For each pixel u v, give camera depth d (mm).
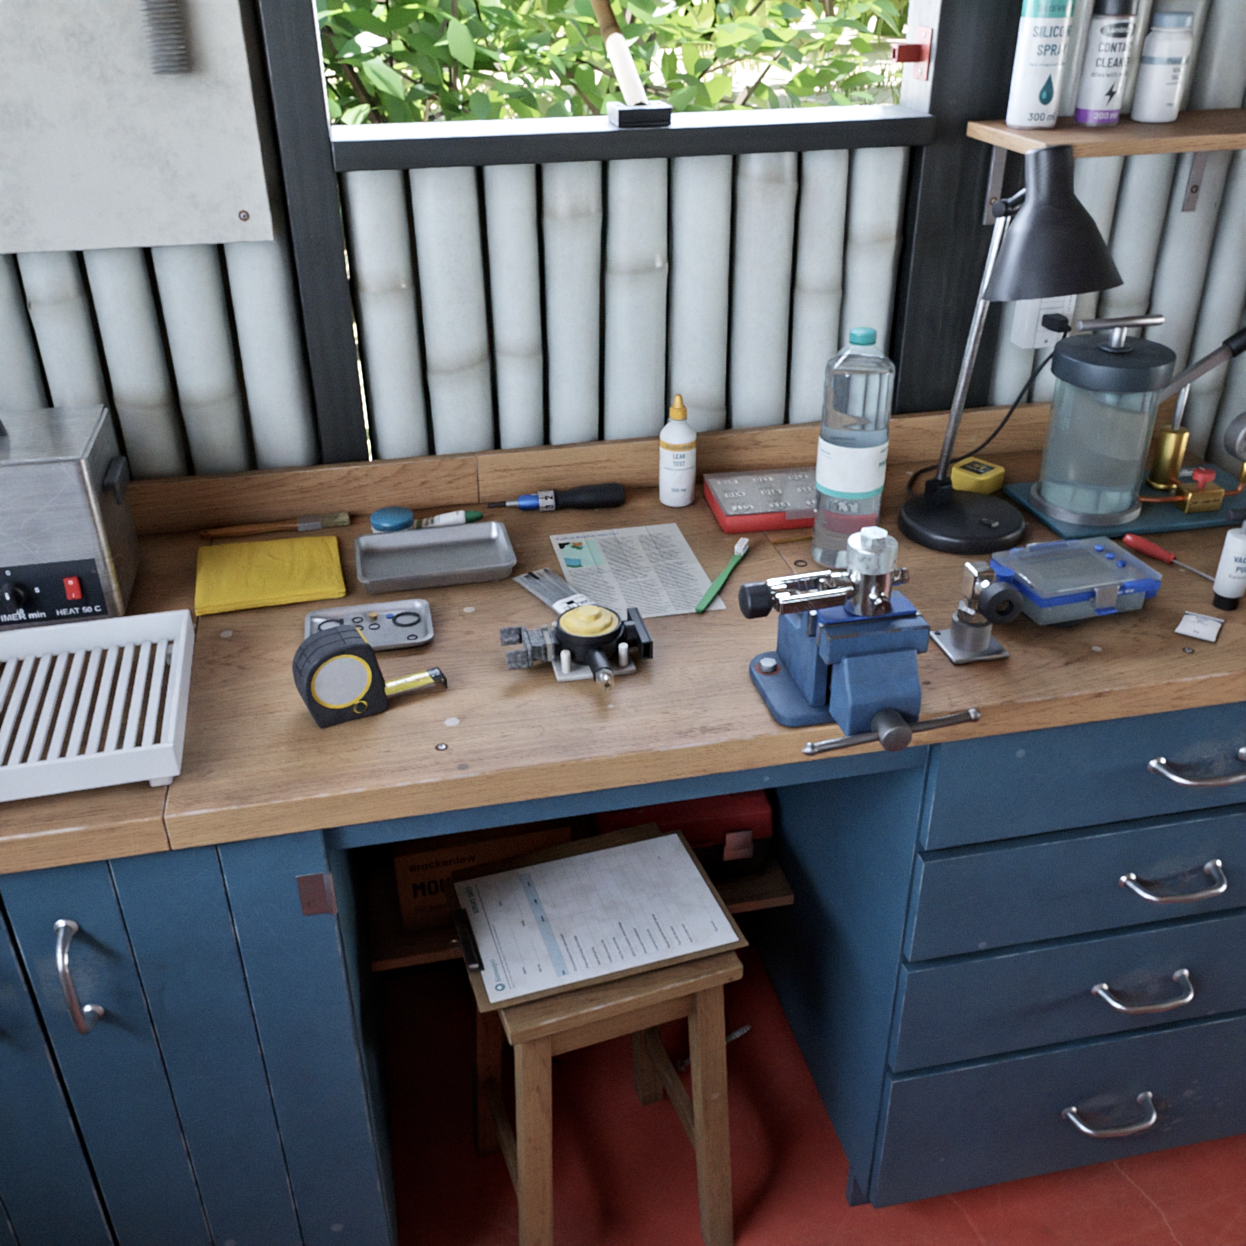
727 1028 1988
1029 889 1387
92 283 1472
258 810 1100
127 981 1177
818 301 1662
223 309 1529
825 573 1125
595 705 1230
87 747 1138
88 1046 1206
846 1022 1634
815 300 1662
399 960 1699
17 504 1276
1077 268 1295
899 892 1397
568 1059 1937
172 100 1363
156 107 1363
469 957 1399
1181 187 1713
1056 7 1426
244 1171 1337
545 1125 1430
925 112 1572
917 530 1538
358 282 1536
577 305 1598
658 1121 1835
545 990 1363
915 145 1555
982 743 1264
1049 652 1312
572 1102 1866
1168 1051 1593
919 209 1625
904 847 1367
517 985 1369
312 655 1169
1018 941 1426
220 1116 1290
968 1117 1571
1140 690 1258
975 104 1573
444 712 1221
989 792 1300
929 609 1396
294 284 1535
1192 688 1272
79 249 1416
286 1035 1255
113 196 1397
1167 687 1264
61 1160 1271
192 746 1174
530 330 1603
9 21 1297
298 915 1183
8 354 1482
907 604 1139
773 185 1572
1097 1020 1530
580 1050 1952
